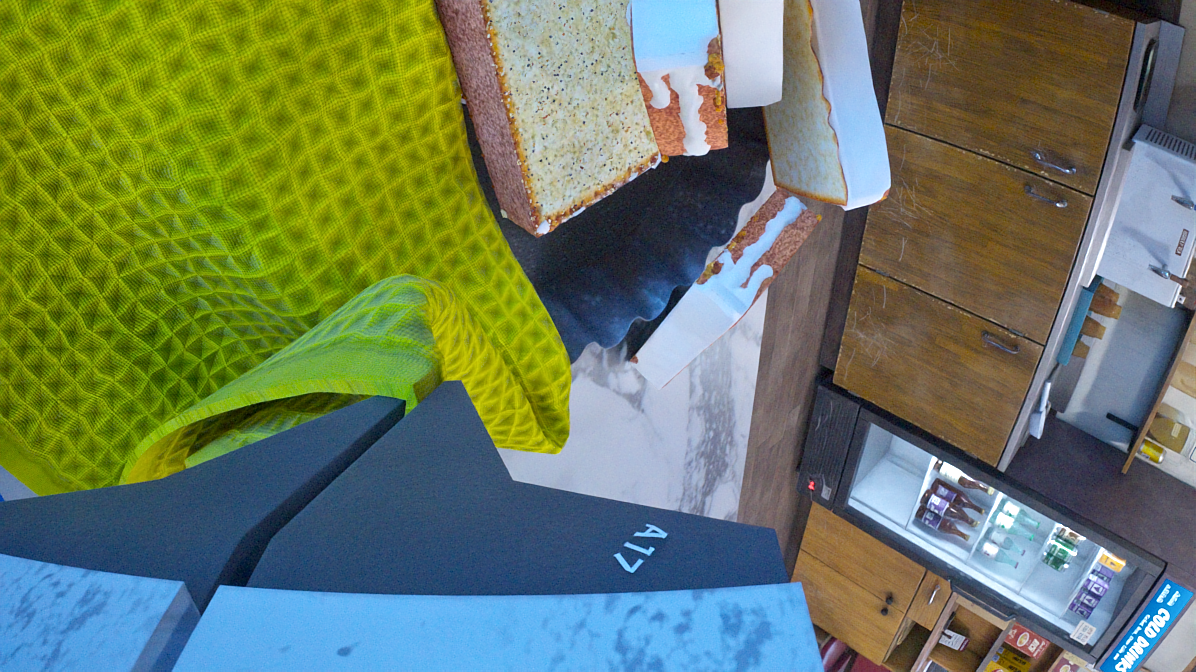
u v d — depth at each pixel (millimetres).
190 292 189
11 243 146
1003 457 2446
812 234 2452
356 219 197
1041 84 1887
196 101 147
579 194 242
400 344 104
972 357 2402
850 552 3357
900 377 2650
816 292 2666
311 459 70
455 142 217
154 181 156
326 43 164
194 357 205
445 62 196
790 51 292
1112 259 2107
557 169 230
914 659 3514
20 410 164
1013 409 2353
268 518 55
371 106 185
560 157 229
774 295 2419
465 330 193
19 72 121
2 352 154
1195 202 1830
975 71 2018
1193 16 1837
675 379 430
